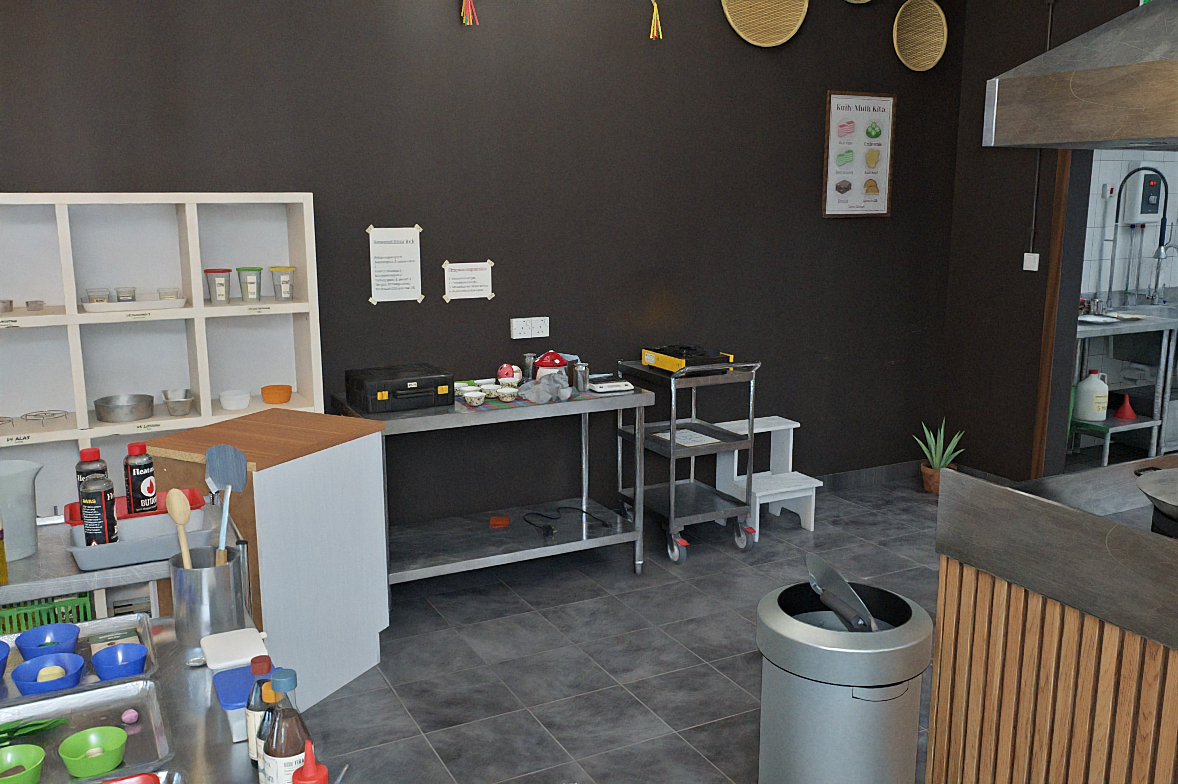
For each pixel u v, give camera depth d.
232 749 1.535
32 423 3.581
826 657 2.277
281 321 4.064
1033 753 2.208
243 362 4.023
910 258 5.575
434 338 4.385
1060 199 5.034
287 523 3.097
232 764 1.495
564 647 3.690
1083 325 5.553
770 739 2.451
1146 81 1.887
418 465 4.451
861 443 5.641
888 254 5.496
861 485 5.688
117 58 3.651
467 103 4.275
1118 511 2.661
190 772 1.474
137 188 3.752
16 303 3.626
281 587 3.097
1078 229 5.085
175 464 3.133
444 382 3.948
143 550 2.190
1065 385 5.242
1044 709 2.172
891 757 2.345
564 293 4.636
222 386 4.002
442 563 3.963
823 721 2.325
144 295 3.757
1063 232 5.038
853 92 5.180
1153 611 1.904
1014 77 2.142
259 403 3.916
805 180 5.155
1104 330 5.445
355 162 4.102
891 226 5.472
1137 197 6.230
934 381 5.821
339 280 4.154
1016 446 5.418
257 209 3.949
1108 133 1.963
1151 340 5.970
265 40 3.868
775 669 2.405
